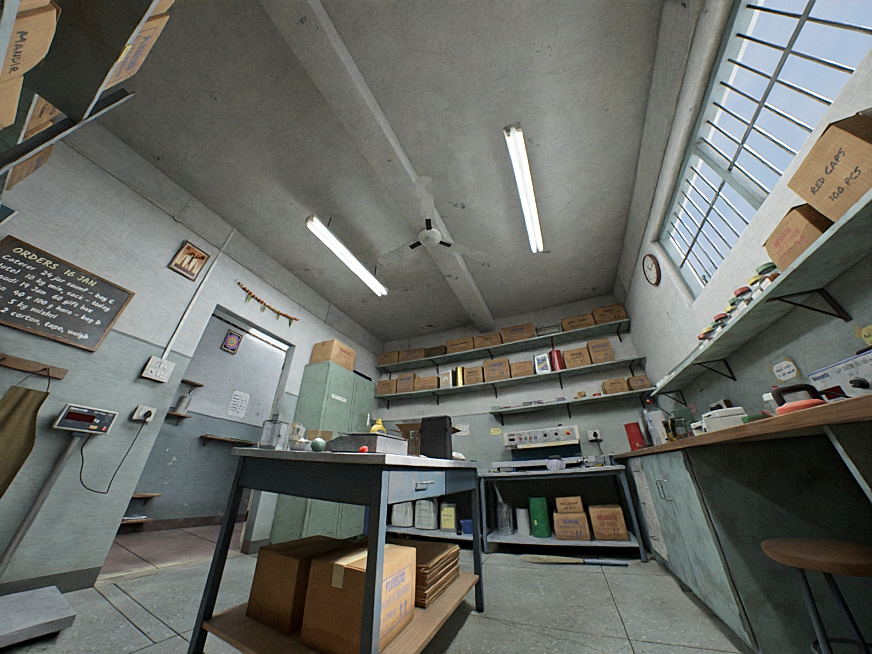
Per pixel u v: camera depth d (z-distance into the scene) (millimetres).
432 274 3278
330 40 1258
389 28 1339
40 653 765
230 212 2424
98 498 1335
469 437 3454
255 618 864
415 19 1306
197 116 1682
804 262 723
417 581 1084
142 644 879
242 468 1108
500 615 1248
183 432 2766
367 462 841
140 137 1768
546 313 3836
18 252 1235
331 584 817
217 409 3177
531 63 1469
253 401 3663
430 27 1336
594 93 1583
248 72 1487
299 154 1977
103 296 1552
